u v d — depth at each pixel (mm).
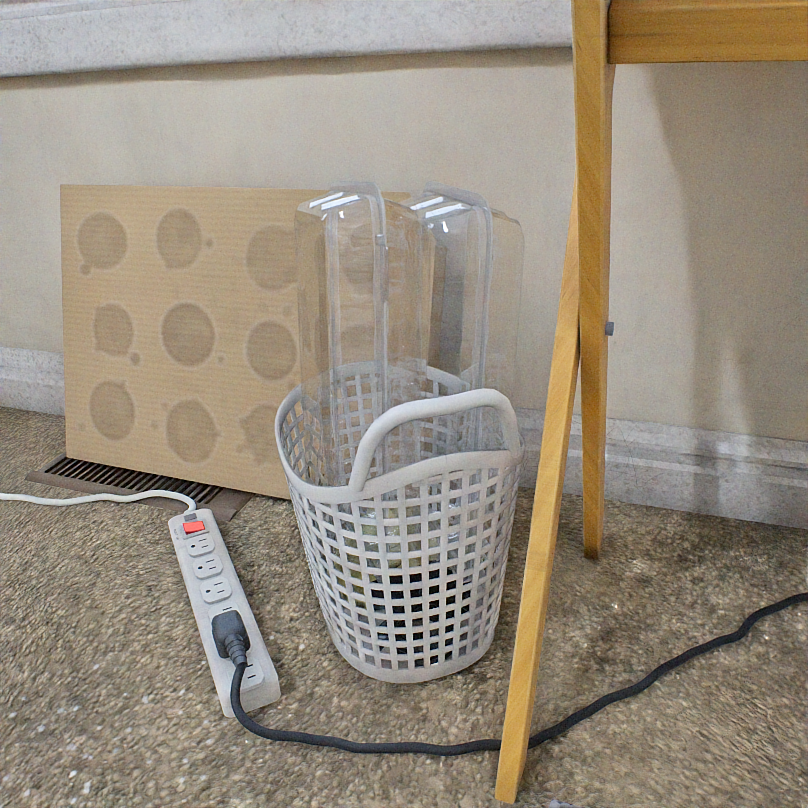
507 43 683
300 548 816
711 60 344
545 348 829
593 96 368
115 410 955
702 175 693
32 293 1070
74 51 846
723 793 527
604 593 727
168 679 651
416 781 550
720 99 659
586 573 755
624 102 688
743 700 601
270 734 573
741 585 727
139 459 954
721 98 658
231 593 710
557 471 516
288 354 853
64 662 674
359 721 602
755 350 749
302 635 694
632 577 746
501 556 604
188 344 898
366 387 826
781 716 584
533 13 667
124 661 673
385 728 595
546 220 764
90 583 776
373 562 711
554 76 698
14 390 1161
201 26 782
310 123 805
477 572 584
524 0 665
